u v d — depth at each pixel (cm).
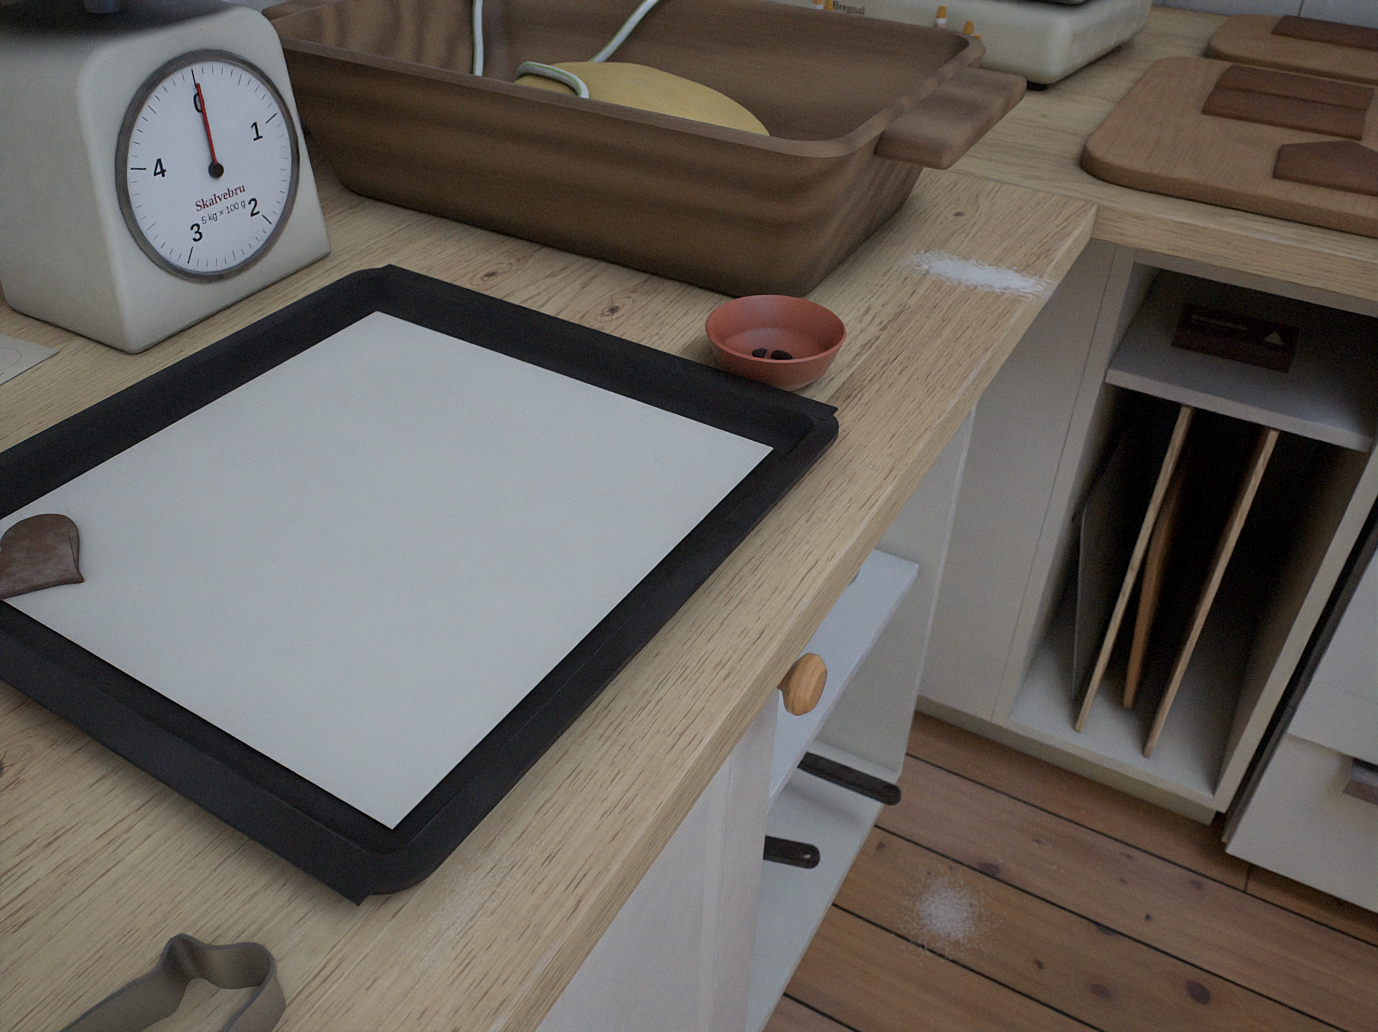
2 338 69.2
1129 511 153.0
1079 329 109.0
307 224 76.2
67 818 41.7
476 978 37.1
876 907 131.6
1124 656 148.0
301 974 37.1
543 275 77.7
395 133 79.7
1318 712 115.6
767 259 71.3
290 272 76.4
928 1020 120.8
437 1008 36.3
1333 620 114.3
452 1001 36.5
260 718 45.1
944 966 125.8
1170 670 144.3
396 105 77.4
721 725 46.4
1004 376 115.5
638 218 74.1
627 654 46.5
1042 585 126.5
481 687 46.7
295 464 58.8
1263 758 127.0
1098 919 130.8
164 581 51.5
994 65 111.7
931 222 86.1
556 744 45.0
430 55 94.4
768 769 71.2
